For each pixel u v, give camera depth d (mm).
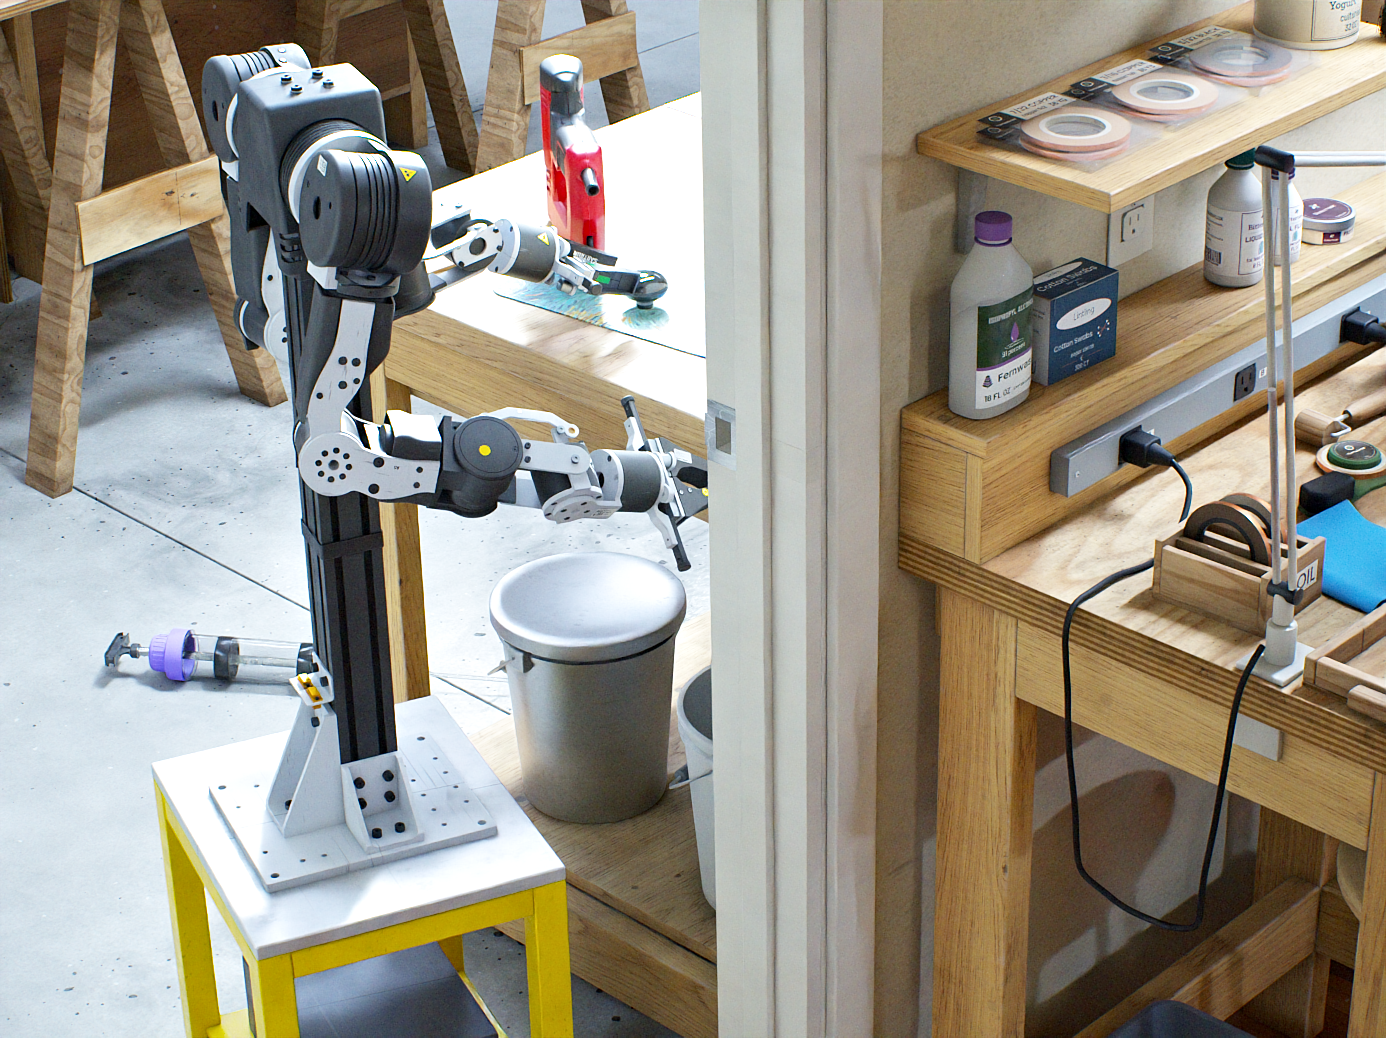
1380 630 2619
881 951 3034
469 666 4303
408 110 6060
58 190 4678
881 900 3005
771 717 2851
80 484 4827
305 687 3027
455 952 3426
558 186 3364
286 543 4638
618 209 3486
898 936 3048
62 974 3673
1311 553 2665
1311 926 3413
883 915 3016
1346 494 2845
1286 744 2598
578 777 3600
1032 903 3215
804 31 2520
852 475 2732
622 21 5360
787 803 2882
